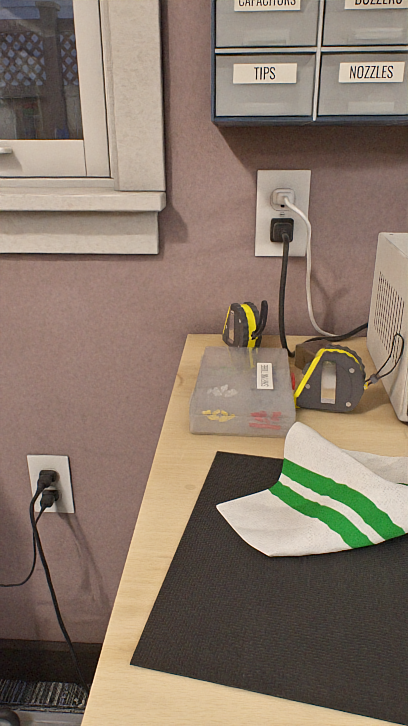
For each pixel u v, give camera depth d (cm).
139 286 78.0
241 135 69.8
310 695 26.6
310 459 40.5
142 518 39.6
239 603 32.0
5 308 80.6
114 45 65.4
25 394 85.7
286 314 78.3
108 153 79.8
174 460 47.0
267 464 46.0
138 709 26.2
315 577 33.9
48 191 72.8
